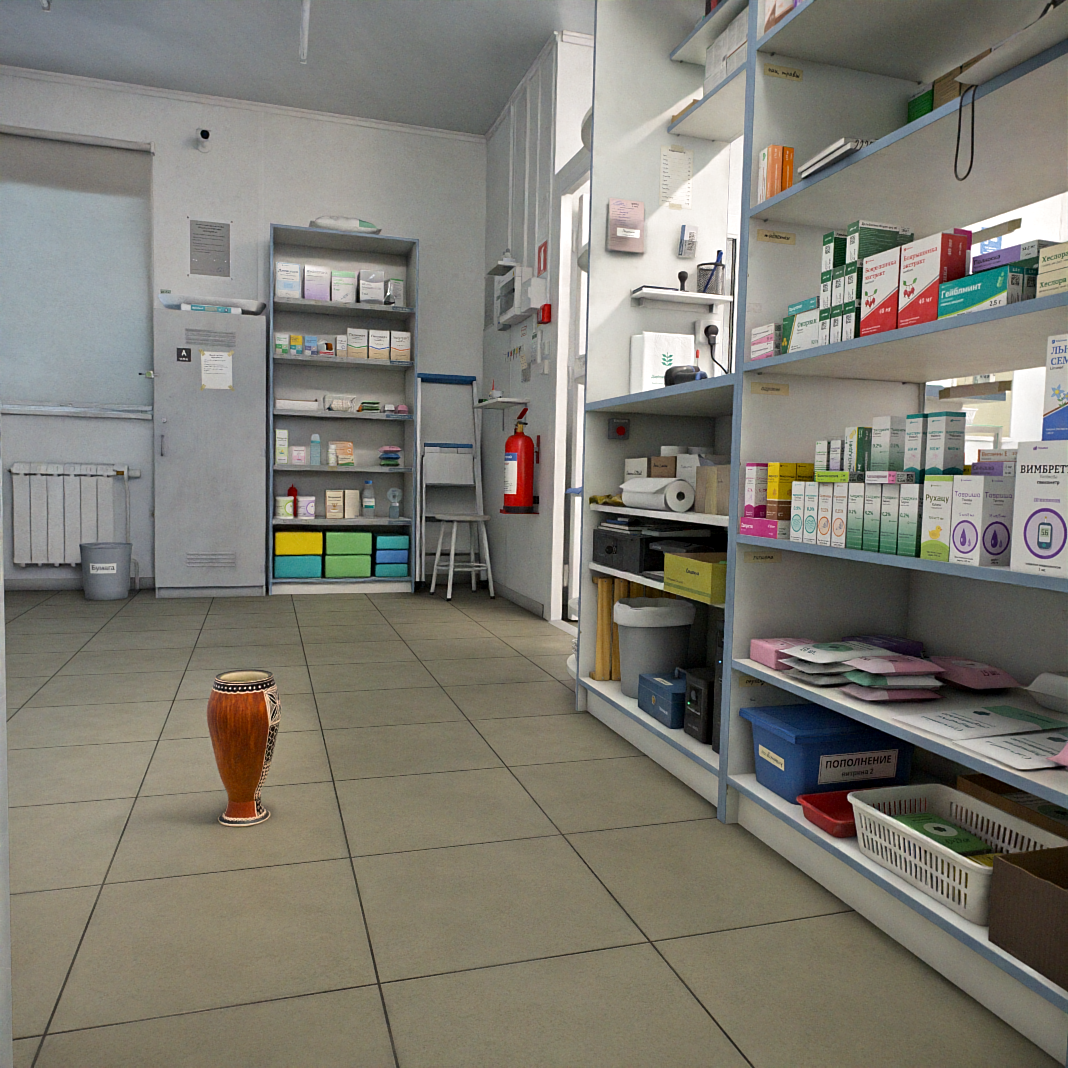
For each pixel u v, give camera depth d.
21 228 4.588
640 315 2.527
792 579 1.747
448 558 5.129
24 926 1.293
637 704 2.263
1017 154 1.313
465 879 1.477
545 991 1.161
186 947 1.247
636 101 2.475
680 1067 1.017
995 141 1.265
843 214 1.626
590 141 2.708
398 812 1.761
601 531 2.457
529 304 4.194
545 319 4.118
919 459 1.284
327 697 2.643
